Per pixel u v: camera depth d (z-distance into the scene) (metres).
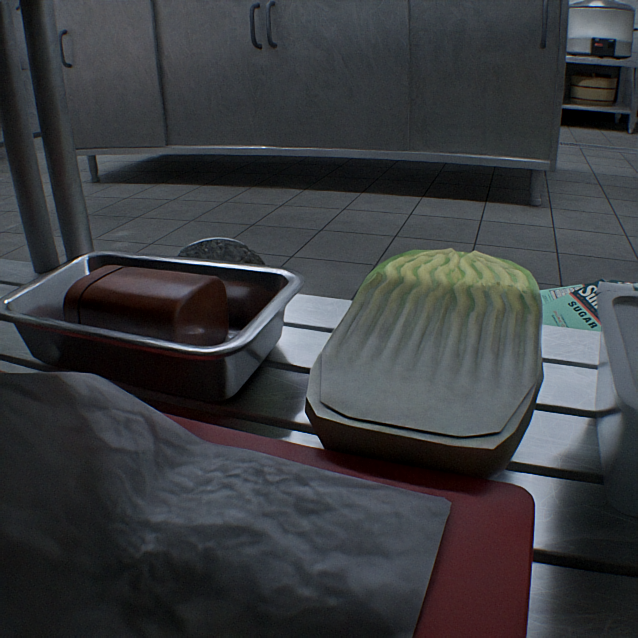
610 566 0.272
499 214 1.516
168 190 1.906
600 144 2.634
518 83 1.441
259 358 0.450
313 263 1.219
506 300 0.400
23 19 0.529
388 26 1.472
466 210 1.556
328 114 1.652
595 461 0.344
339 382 0.311
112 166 2.410
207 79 1.752
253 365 0.440
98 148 2.011
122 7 1.706
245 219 1.540
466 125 1.546
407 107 1.562
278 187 1.863
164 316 0.419
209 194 1.820
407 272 0.446
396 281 0.435
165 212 1.648
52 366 0.480
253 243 1.353
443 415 0.279
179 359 0.395
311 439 0.383
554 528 0.297
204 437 0.296
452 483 0.257
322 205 1.639
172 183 2.004
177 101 1.825
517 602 0.194
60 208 0.628
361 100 1.598
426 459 0.271
